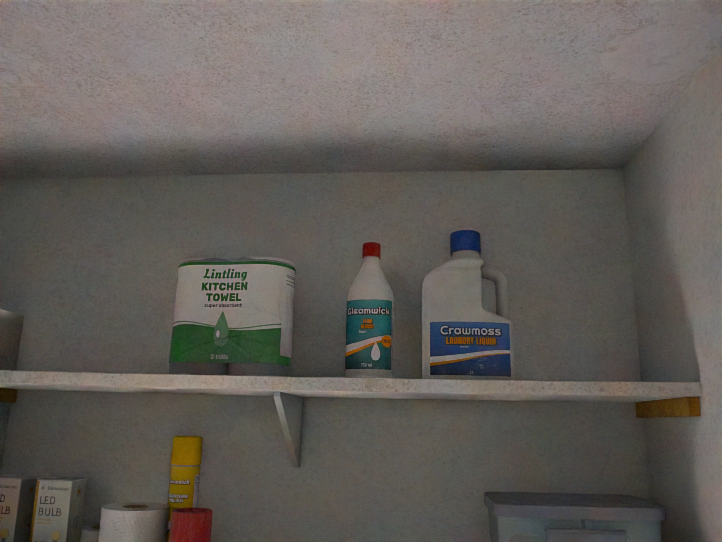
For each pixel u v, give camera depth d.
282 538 1.165
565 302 1.227
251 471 1.201
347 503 1.170
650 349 1.129
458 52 0.896
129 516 0.970
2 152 1.271
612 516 0.913
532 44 0.871
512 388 0.944
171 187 1.372
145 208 1.365
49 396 1.277
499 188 1.300
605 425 1.162
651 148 1.123
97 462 1.233
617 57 0.895
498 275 1.125
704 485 0.906
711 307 0.890
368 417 1.207
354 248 1.296
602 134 1.135
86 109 1.086
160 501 1.203
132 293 1.317
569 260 1.248
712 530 0.878
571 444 1.159
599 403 1.173
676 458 1.008
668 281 1.048
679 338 1.002
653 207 1.115
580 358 1.197
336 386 0.970
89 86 1.009
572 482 1.142
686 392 0.919
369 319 1.098
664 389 0.923
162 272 1.323
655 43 0.858
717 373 0.871
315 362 1.244
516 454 1.164
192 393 1.213
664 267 1.065
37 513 1.093
